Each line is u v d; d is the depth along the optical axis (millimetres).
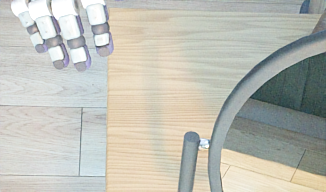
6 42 2072
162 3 2229
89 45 2086
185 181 555
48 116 1901
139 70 889
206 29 946
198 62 904
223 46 926
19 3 678
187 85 877
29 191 1742
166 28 942
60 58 672
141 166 792
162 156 803
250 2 2260
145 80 878
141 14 957
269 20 965
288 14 976
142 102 854
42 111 1911
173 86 875
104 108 1932
